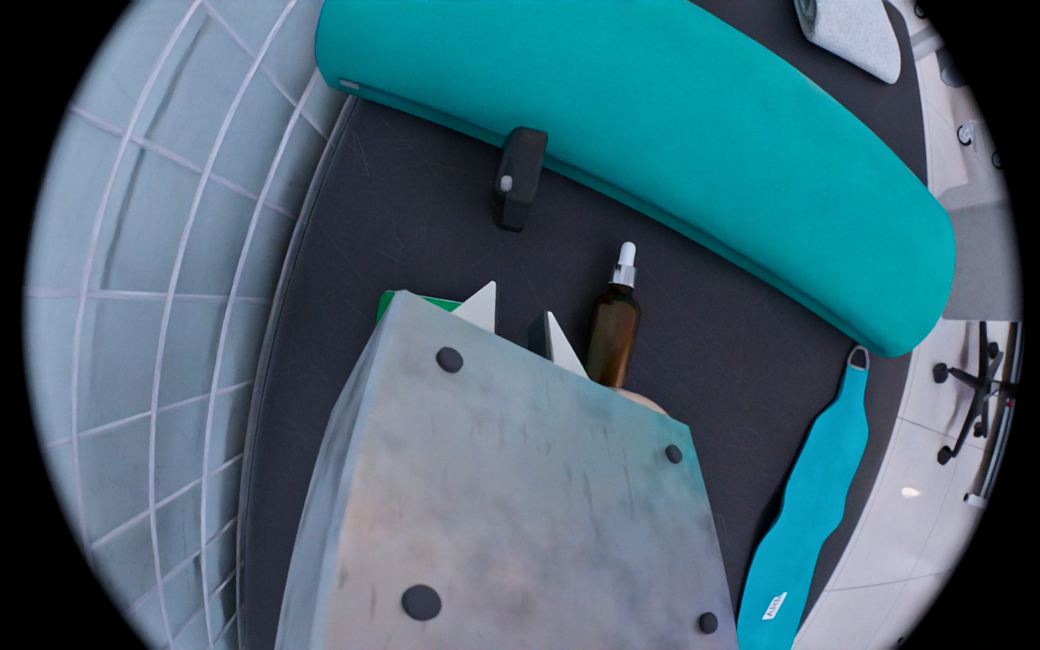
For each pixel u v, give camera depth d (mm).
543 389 109
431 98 291
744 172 271
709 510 113
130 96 198
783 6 362
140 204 259
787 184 268
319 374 334
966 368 1021
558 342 170
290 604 69
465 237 341
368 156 335
